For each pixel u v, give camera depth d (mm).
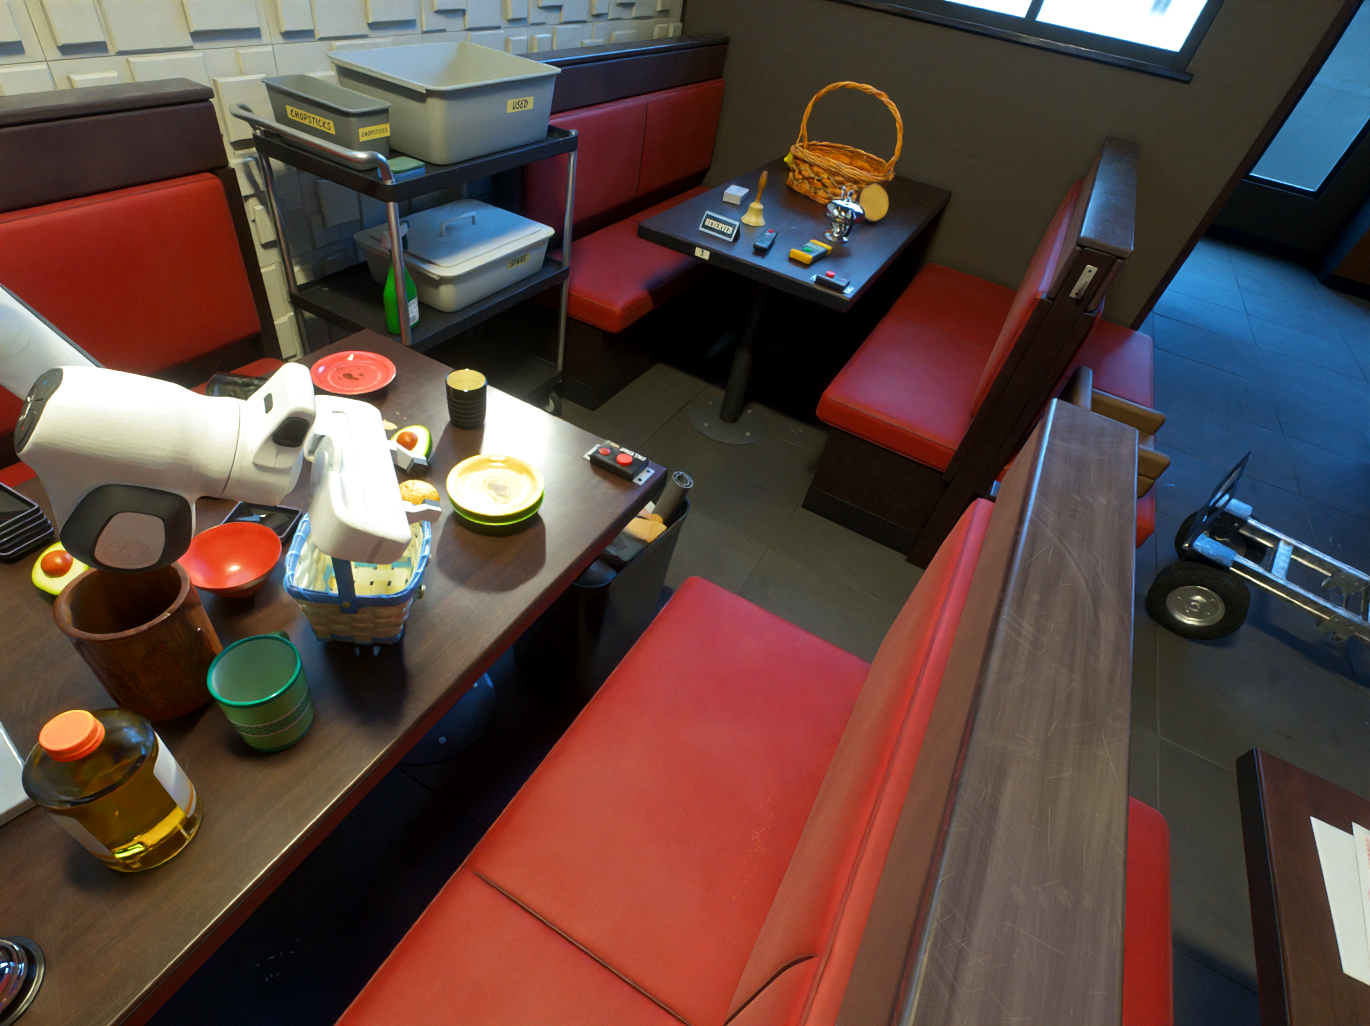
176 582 762
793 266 2025
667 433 2602
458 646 901
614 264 2539
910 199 2724
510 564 1018
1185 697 2001
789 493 2439
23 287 1262
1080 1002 391
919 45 2689
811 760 1168
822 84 2929
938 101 2758
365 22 1799
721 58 3020
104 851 619
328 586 914
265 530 920
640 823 1049
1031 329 1693
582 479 1182
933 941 405
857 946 542
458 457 1178
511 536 1060
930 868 466
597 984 886
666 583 2043
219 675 720
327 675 843
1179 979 1425
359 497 624
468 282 1920
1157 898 1077
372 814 1443
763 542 2234
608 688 1226
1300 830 874
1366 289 5207
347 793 747
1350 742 1962
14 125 1184
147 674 714
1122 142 2481
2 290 497
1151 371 2560
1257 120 2338
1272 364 3975
